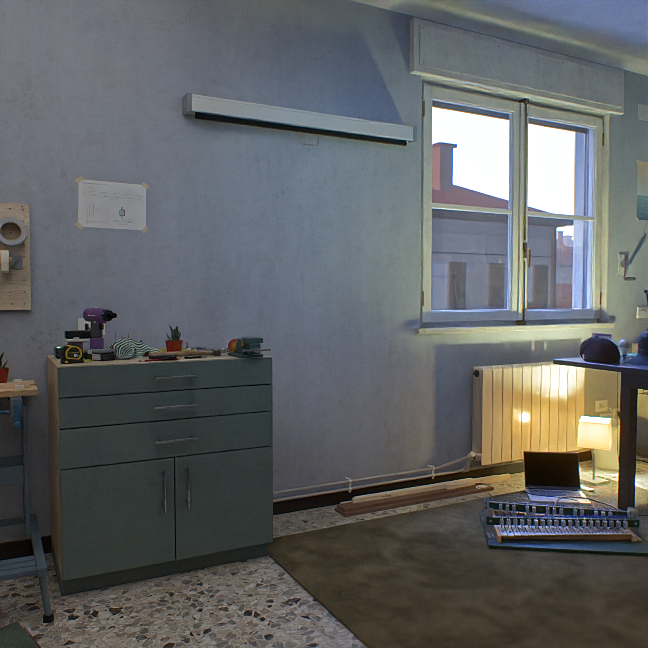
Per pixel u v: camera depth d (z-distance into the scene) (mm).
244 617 2237
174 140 2992
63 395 2310
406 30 3568
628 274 4515
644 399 4459
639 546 2790
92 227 2838
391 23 3520
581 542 2841
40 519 2783
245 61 3138
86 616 2237
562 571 2575
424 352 3710
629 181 4484
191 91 3020
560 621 2176
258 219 3202
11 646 1179
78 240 2813
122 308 2912
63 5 2745
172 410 2498
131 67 2888
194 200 3047
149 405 2455
